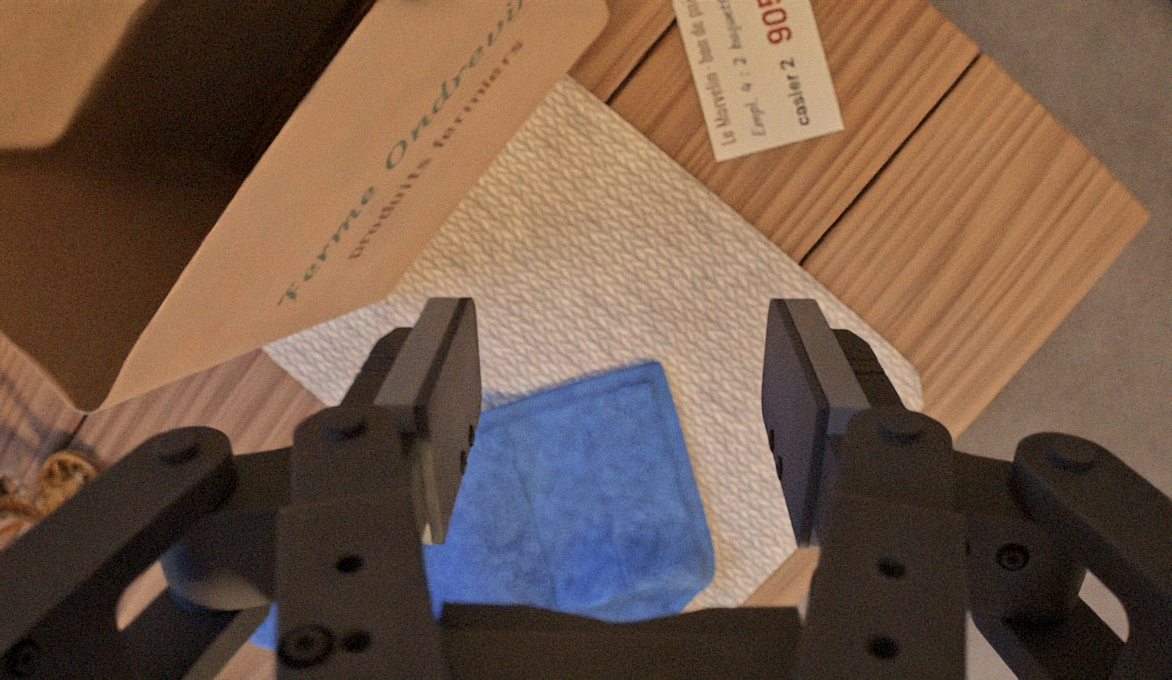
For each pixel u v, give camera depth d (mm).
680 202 453
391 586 64
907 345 457
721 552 484
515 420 474
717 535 482
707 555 474
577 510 482
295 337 485
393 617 61
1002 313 450
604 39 445
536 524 482
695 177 453
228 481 90
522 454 476
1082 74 1240
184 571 90
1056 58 1241
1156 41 1218
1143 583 69
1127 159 1255
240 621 94
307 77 463
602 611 492
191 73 376
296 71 462
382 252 392
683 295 461
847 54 434
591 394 471
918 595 62
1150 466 1333
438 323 123
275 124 471
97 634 72
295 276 301
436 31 245
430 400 104
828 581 64
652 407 469
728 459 474
